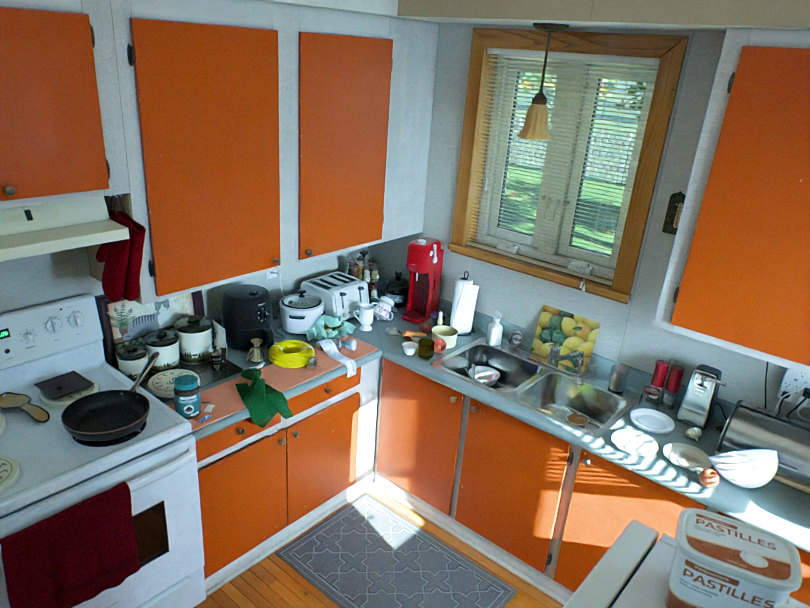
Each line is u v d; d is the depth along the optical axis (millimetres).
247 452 2577
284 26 2363
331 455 3023
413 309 3437
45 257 2351
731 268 2143
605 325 2862
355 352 2967
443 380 2798
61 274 2416
